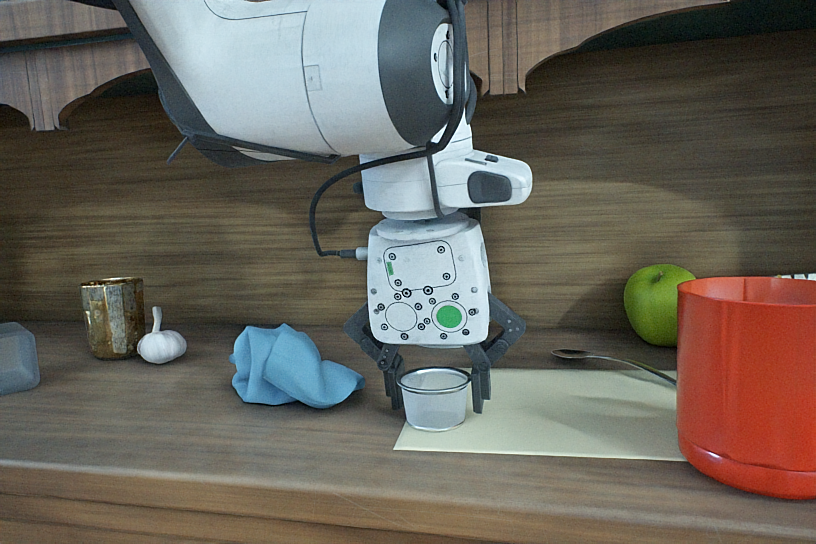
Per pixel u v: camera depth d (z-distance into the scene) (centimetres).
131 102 92.6
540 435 47.2
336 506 40.5
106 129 94.4
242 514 42.6
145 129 92.7
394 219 48.6
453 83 33.2
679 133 74.3
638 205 76.7
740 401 36.6
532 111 78.2
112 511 48.1
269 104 33.1
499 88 52.1
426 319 47.2
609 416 50.4
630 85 74.9
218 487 42.6
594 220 78.3
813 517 34.8
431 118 33.2
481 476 41.0
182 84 33.9
